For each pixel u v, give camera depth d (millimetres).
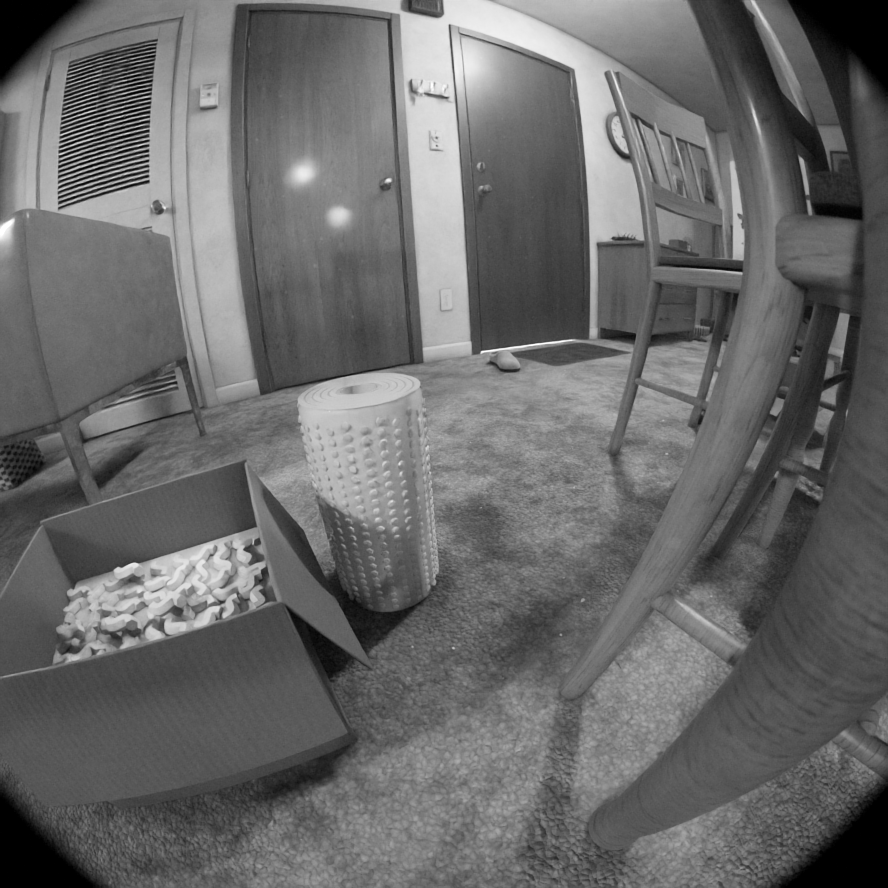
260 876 150
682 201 647
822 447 766
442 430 1073
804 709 58
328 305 1644
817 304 276
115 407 1295
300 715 206
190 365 1424
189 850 153
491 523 655
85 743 124
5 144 541
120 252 642
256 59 1005
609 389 1362
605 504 674
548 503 698
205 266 1313
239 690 189
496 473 822
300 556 354
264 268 1444
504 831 207
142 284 762
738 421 152
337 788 250
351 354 1780
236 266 1381
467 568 553
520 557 565
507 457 890
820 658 56
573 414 1131
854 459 56
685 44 1315
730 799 83
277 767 257
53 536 288
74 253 471
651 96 561
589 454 872
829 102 1129
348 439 368
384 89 1333
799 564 77
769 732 68
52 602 247
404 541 438
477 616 463
